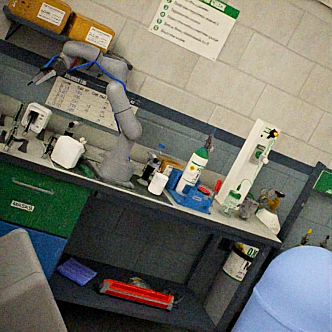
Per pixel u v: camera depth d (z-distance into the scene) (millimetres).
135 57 3509
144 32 3474
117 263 3970
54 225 3086
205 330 3756
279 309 3072
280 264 3156
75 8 3290
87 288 3514
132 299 3592
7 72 3285
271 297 3109
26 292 2103
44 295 2136
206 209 3433
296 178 4232
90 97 3494
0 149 2846
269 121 3984
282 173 4175
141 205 3239
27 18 3044
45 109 3300
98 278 3682
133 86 3569
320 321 3042
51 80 3386
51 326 2195
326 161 4267
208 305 4154
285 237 4305
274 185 4185
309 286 3037
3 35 3209
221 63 3714
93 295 3475
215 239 4086
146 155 3727
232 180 3731
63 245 3145
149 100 3636
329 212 4447
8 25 3199
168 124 3737
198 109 3772
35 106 3285
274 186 4189
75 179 3010
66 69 2992
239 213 3748
